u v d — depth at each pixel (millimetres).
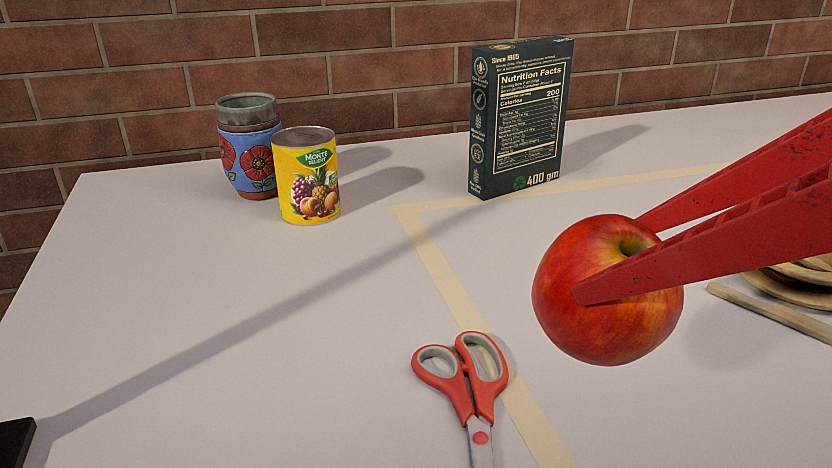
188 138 933
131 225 731
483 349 517
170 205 780
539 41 738
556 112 784
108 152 911
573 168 871
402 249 671
